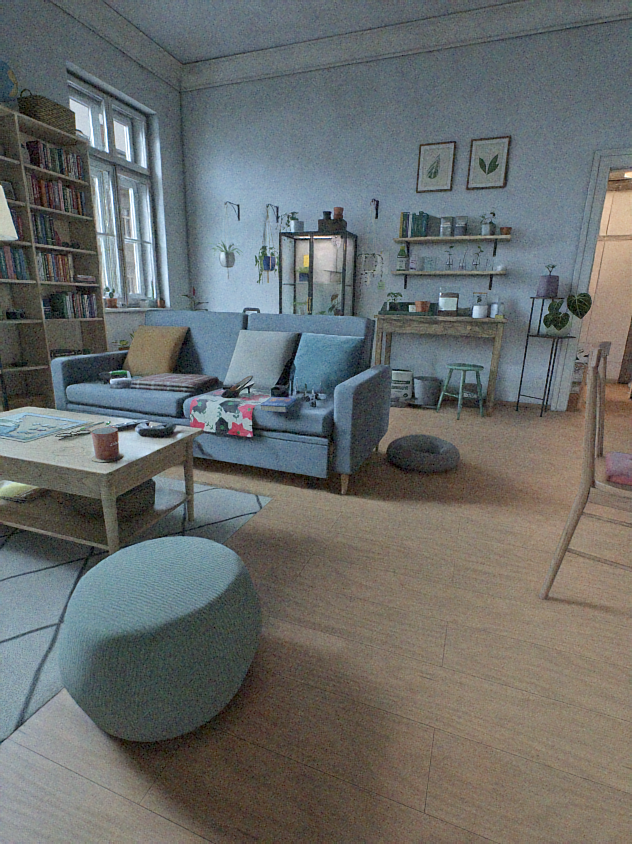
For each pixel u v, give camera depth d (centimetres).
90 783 89.3
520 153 385.1
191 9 367.1
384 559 170.2
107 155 415.3
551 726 104.0
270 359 270.9
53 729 100.2
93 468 140.8
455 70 387.1
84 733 99.5
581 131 366.7
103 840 80.0
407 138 413.2
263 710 106.2
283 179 463.2
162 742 97.9
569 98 364.2
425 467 257.1
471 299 427.4
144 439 170.9
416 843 80.7
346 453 215.4
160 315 319.0
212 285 523.1
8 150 301.4
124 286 451.9
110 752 95.5
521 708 108.4
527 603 147.0
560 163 376.9
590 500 135.2
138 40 408.5
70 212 343.2
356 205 443.8
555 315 377.3
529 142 381.0
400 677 116.6
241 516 200.1
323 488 233.7
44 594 144.5
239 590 103.8
